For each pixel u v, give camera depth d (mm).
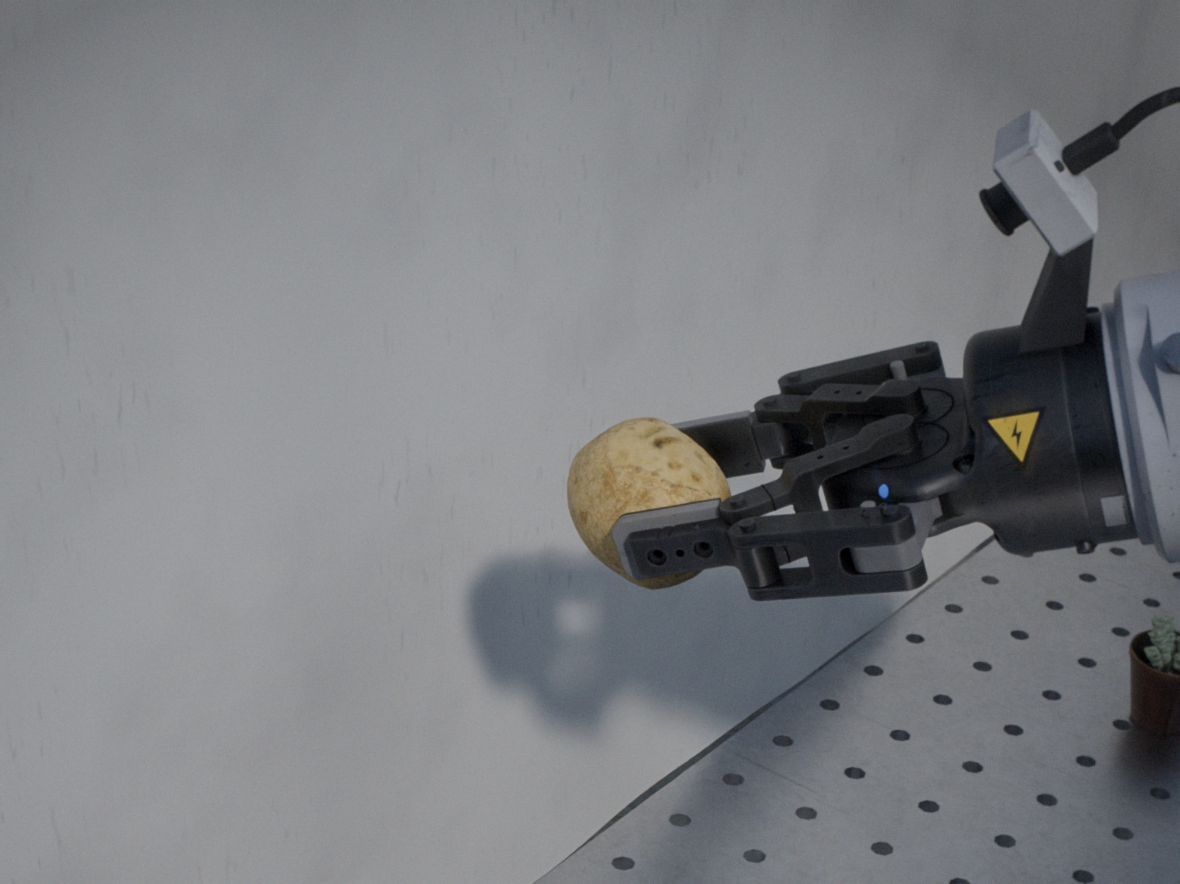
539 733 1008
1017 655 1251
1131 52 1267
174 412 727
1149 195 1386
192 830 830
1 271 640
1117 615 1294
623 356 938
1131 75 1282
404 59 745
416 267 802
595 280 894
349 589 849
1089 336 600
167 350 712
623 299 919
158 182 675
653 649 1074
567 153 841
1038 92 1179
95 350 686
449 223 805
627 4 832
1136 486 593
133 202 670
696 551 648
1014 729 1188
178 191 683
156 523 744
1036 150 559
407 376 825
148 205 676
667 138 897
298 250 741
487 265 834
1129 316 584
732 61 913
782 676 1204
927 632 1272
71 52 622
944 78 1075
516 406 887
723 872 1069
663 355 968
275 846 876
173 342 712
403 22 736
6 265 640
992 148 1155
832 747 1165
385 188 767
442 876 997
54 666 734
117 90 644
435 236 802
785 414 685
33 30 607
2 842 747
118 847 801
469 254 823
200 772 819
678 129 902
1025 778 1141
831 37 971
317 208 740
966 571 1338
